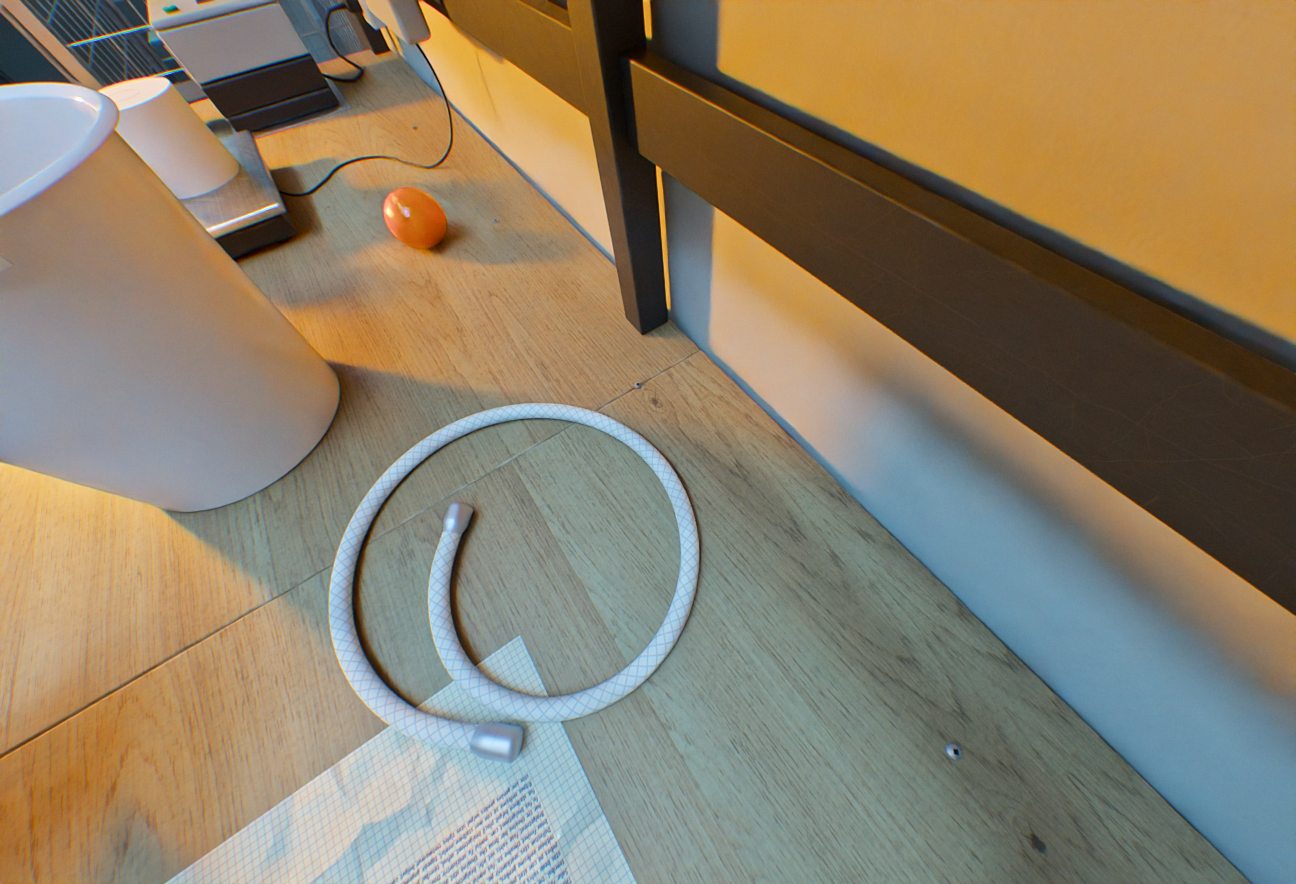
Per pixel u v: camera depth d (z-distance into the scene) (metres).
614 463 0.432
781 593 0.359
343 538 0.391
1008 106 0.176
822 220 0.231
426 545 0.400
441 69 0.847
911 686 0.320
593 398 0.476
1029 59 0.164
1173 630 0.231
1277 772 0.225
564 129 0.530
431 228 0.596
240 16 0.771
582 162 0.536
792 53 0.240
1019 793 0.285
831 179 0.214
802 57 0.236
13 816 0.312
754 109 0.245
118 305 0.295
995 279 0.175
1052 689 0.332
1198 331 0.144
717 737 0.311
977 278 0.181
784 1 0.229
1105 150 0.160
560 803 0.296
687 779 0.299
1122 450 0.169
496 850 0.286
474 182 0.728
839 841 0.278
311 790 0.309
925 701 0.314
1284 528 0.142
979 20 0.170
